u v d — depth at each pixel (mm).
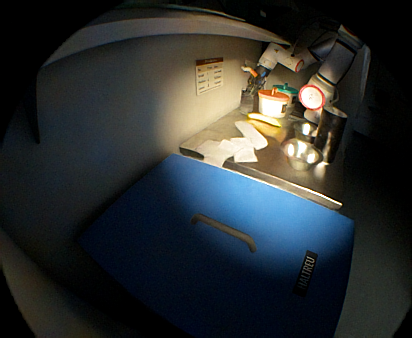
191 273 374
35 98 144
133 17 133
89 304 532
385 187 1942
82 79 291
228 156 650
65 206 385
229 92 885
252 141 735
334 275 352
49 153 300
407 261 1179
